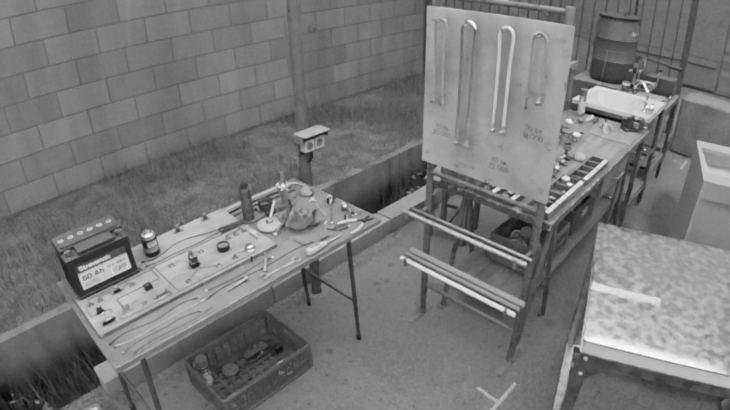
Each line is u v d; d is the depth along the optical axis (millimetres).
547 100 1703
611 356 1404
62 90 3338
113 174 3764
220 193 3614
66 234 1664
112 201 3532
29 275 2591
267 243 1946
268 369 2345
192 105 4205
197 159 4004
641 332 1429
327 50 5122
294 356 2221
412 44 6097
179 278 1750
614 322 1475
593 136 2876
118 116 3740
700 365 1290
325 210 2196
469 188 2143
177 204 3480
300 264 1849
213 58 4190
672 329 1430
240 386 2244
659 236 1894
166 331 1531
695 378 1306
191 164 3868
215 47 4165
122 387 2034
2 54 2932
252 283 1750
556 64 1625
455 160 2108
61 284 1733
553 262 2629
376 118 4987
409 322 2631
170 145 4181
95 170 3746
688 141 4466
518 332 2260
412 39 6064
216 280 1765
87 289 1640
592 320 1489
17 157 3247
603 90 3544
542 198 1875
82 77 3417
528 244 2711
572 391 1537
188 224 2077
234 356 2410
